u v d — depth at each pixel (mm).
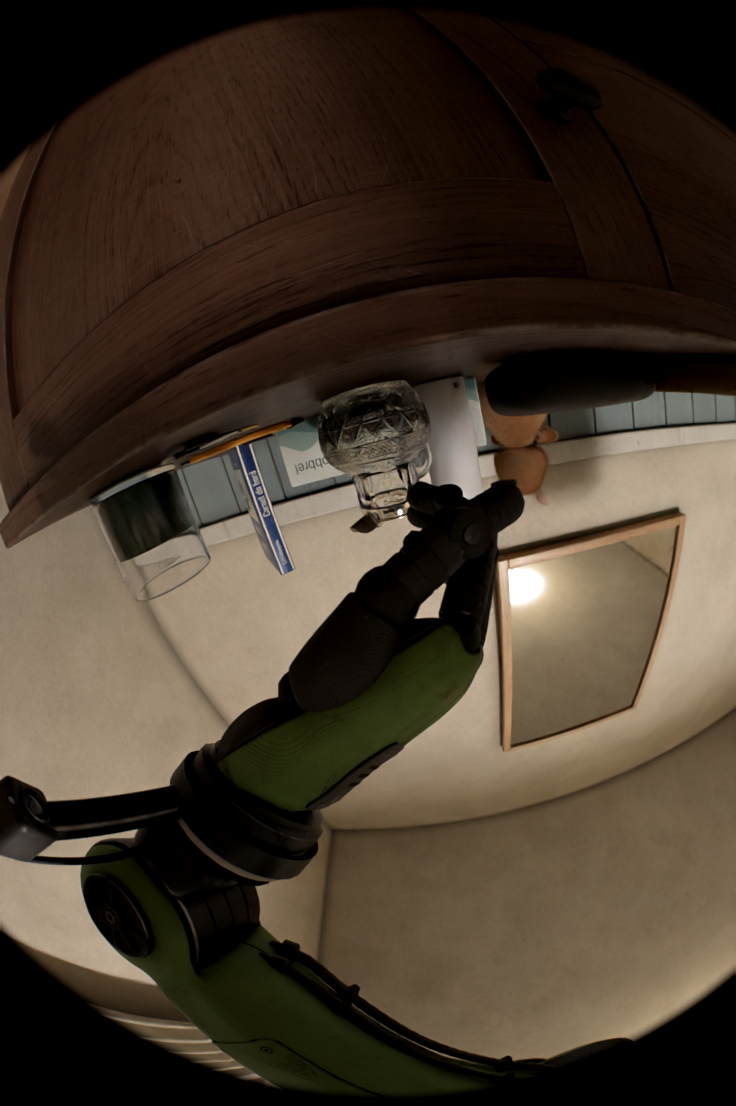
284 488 546
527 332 93
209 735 756
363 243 86
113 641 535
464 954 564
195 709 739
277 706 101
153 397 98
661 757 1045
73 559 465
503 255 86
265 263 88
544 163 61
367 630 93
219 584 638
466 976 461
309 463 339
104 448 105
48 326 87
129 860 52
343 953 624
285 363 96
